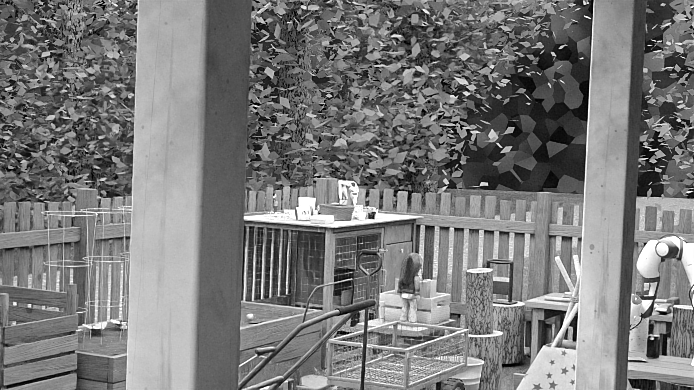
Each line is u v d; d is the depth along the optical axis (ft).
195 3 4.363
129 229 27.831
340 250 32.877
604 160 8.949
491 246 33.353
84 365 23.205
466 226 33.515
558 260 15.944
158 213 4.457
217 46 4.411
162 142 4.441
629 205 8.987
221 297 4.526
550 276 32.652
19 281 25.093
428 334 27.601
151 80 4.455
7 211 24.684
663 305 29.272
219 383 4.548
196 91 4.371
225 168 4.499
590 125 8.987
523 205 32.925
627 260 9.026
